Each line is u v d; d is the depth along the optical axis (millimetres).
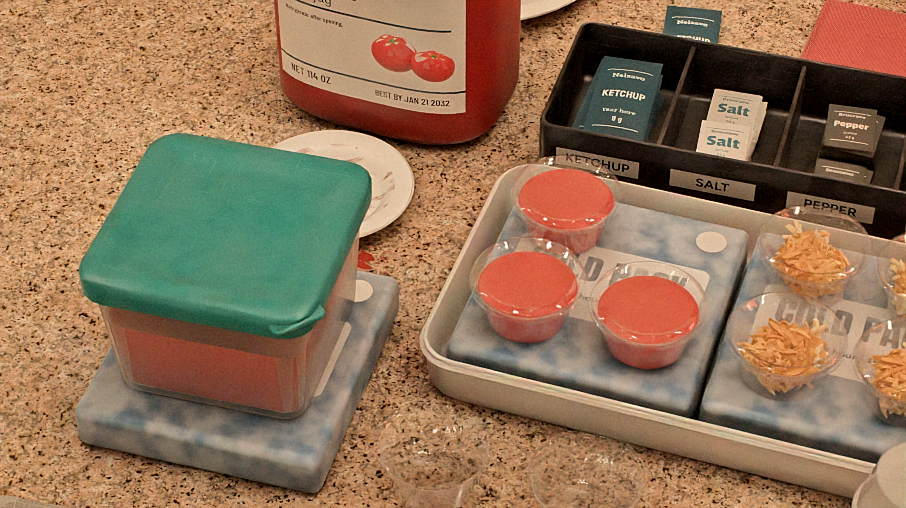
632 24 1380
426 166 1271
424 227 1230
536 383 1088
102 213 1240
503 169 1269
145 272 1033
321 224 1057
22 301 1183
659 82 1295
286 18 1253
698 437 1074
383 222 1214
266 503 1070
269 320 1006
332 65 1256
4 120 1307
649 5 1396
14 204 1246
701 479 1081
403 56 1230
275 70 1344
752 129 1267
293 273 1032
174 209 1069
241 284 1027
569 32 1374
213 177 1088
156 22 1384
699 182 1219
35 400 1125
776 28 1376
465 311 1132
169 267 1036
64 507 1065
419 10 1203
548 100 1243
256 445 1063
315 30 1243
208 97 1323
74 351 1153
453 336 1117
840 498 1071
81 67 1347
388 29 1220
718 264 1157
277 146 1266
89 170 1270
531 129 1298
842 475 1057
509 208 1231
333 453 1082
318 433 1068
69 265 1206
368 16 1219
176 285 1022
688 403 1081
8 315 1175
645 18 1385
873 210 1193
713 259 1160
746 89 1300
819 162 1244
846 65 1325
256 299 1014
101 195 1252
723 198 1222
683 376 1092
